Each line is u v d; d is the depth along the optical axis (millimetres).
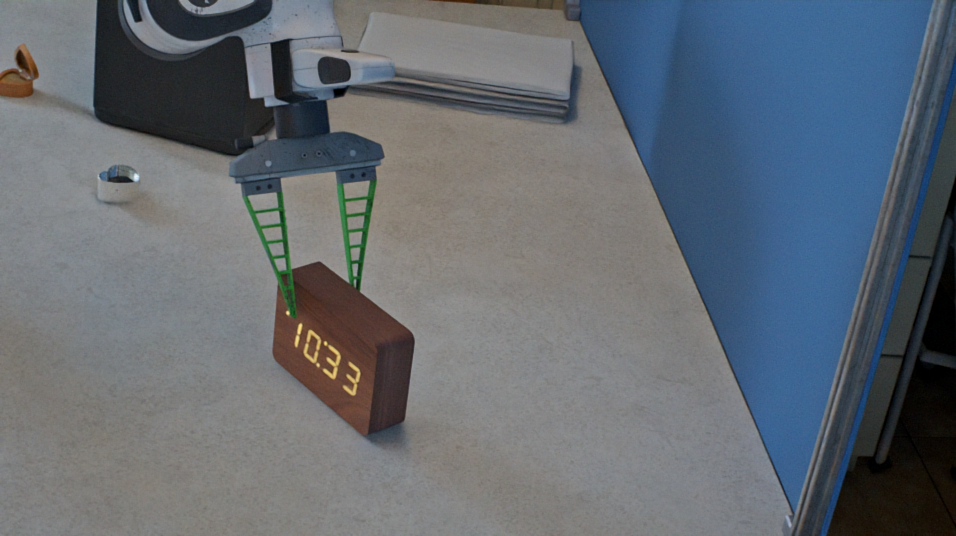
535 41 2282
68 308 1673
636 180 2060
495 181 2013
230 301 1720
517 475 1528
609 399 1649
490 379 1655
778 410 1581
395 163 2023
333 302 1552
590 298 1809
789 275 1571
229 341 1658
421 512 1467
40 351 1604
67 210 1838
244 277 1763
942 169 2784
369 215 1585
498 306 1773
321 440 1539
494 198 1977
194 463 1487
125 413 1537
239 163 1538
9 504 1405
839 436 1407
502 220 1933
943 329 3147
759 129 1674
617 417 1624
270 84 1527
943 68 1238
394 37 2235
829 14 1495
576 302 1798
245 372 1616
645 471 1555
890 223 1301
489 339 1717
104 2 1949
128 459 1480
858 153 1417
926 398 3426
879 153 1372
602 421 1616
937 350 3060
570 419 1613
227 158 1985
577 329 1752
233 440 1522
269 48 1523
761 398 1630
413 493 1488
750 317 1675
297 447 1525
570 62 2237
